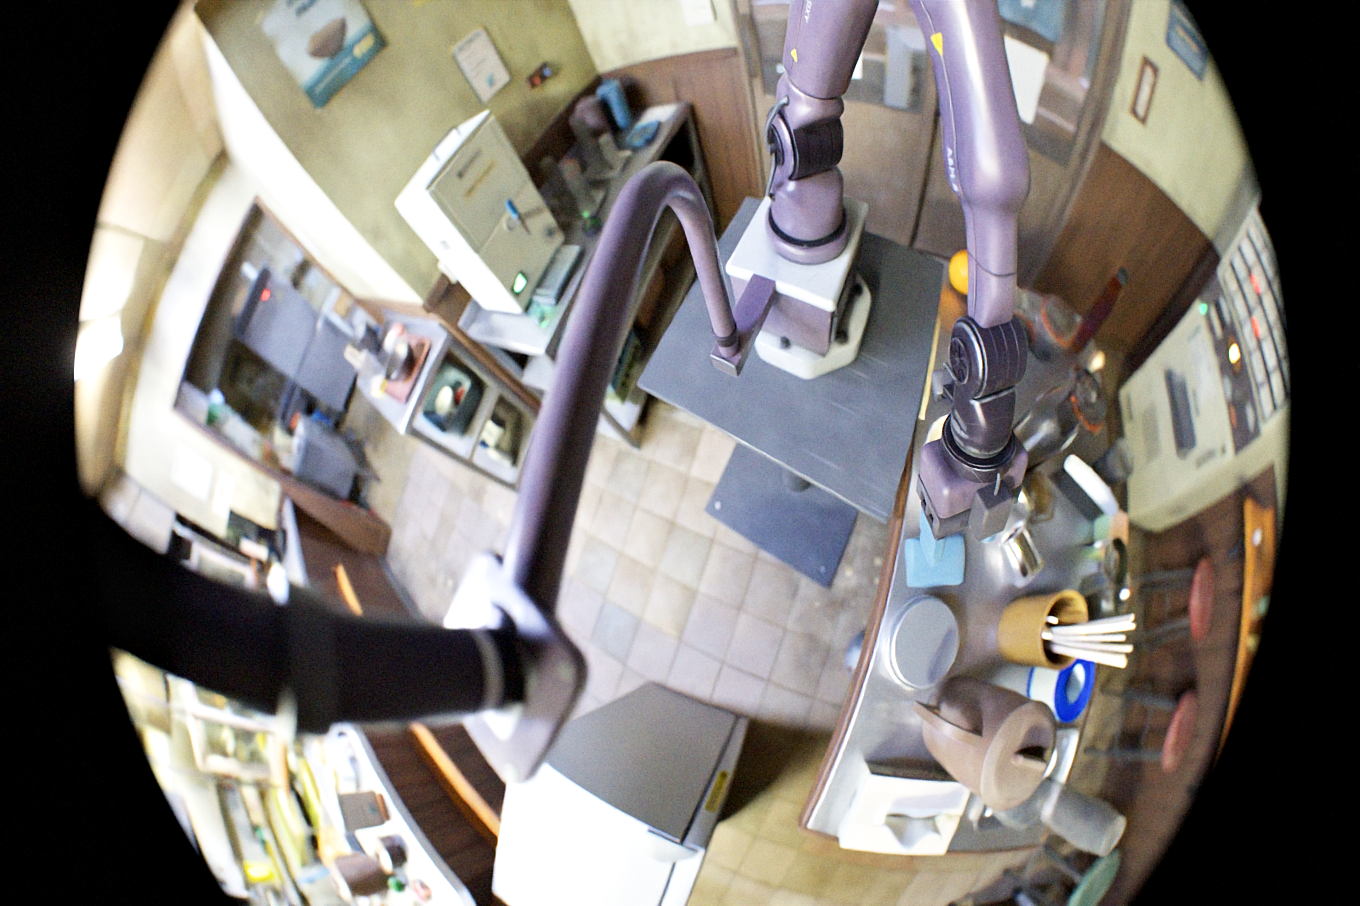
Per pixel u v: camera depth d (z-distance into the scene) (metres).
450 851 0.485
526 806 0.490
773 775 1.016
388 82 0.610
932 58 0.115
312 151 0.473
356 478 2.520
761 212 0.515
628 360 1.642
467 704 0.072
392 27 0.522
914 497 0.484
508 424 1.824
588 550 1.596
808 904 0.694
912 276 0.590
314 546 1.310
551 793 0.497
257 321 1.725
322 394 2.697
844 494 0.496
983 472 0.196
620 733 0.782
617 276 0.154
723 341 0.405
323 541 1.445
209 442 0.655
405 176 0.804
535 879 0.405
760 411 0.585
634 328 1.807
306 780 0.733
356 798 0.363
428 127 0.813
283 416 2.420
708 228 0.285
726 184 1.815
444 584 1.761
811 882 0.748
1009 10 0.481
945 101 0.123
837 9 0.161
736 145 1.576
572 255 1.116
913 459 0.505
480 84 0.919
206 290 0.532
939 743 0.279
